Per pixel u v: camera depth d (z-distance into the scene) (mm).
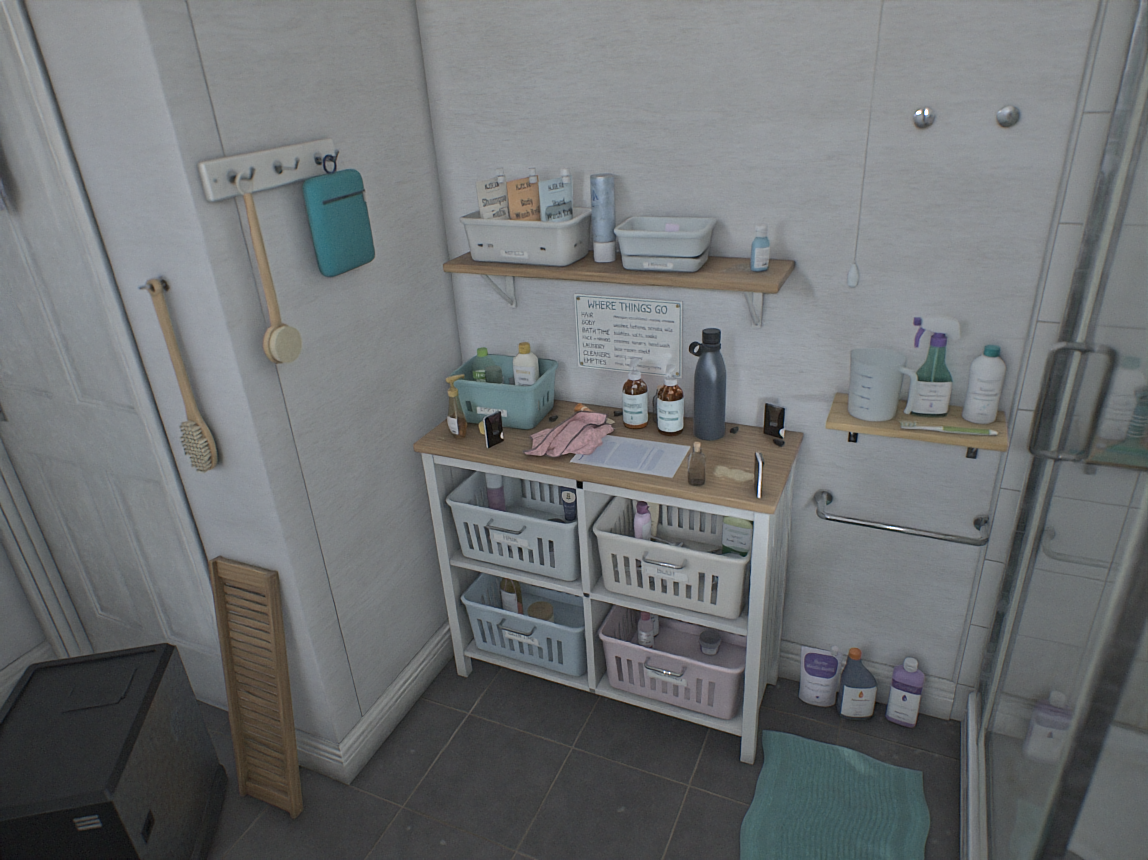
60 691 1736
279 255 1616
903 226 1668
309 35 1608
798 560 2139
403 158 1943
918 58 1526
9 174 1693
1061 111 1469
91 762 1551
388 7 1816
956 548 1933
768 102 1673
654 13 1691
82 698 1709
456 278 2207
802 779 1991
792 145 1690
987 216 1594
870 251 1717
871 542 2023
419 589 2283
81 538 2267
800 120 1662
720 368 1875
